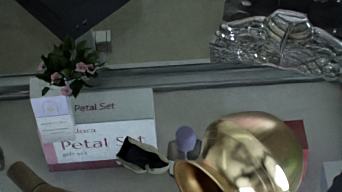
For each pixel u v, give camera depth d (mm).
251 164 877
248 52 1044
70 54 1059
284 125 911
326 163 1102
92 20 1113
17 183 975
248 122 896
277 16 976
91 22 1114
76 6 1077
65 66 1049
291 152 894
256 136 881
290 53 1022
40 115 1209
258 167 876
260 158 875
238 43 1035
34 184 959
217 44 1046
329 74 1037
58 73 1035
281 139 892
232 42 1035
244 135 883
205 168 875
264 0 1065
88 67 1044
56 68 1041
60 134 1252
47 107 1196
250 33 1017
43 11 1096
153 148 997
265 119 905
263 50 1039
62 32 1090
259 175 878
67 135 1256
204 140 927
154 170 982
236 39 1030
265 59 1045
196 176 943
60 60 1047
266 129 892
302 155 914
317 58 1020
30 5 1119
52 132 1246
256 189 884
